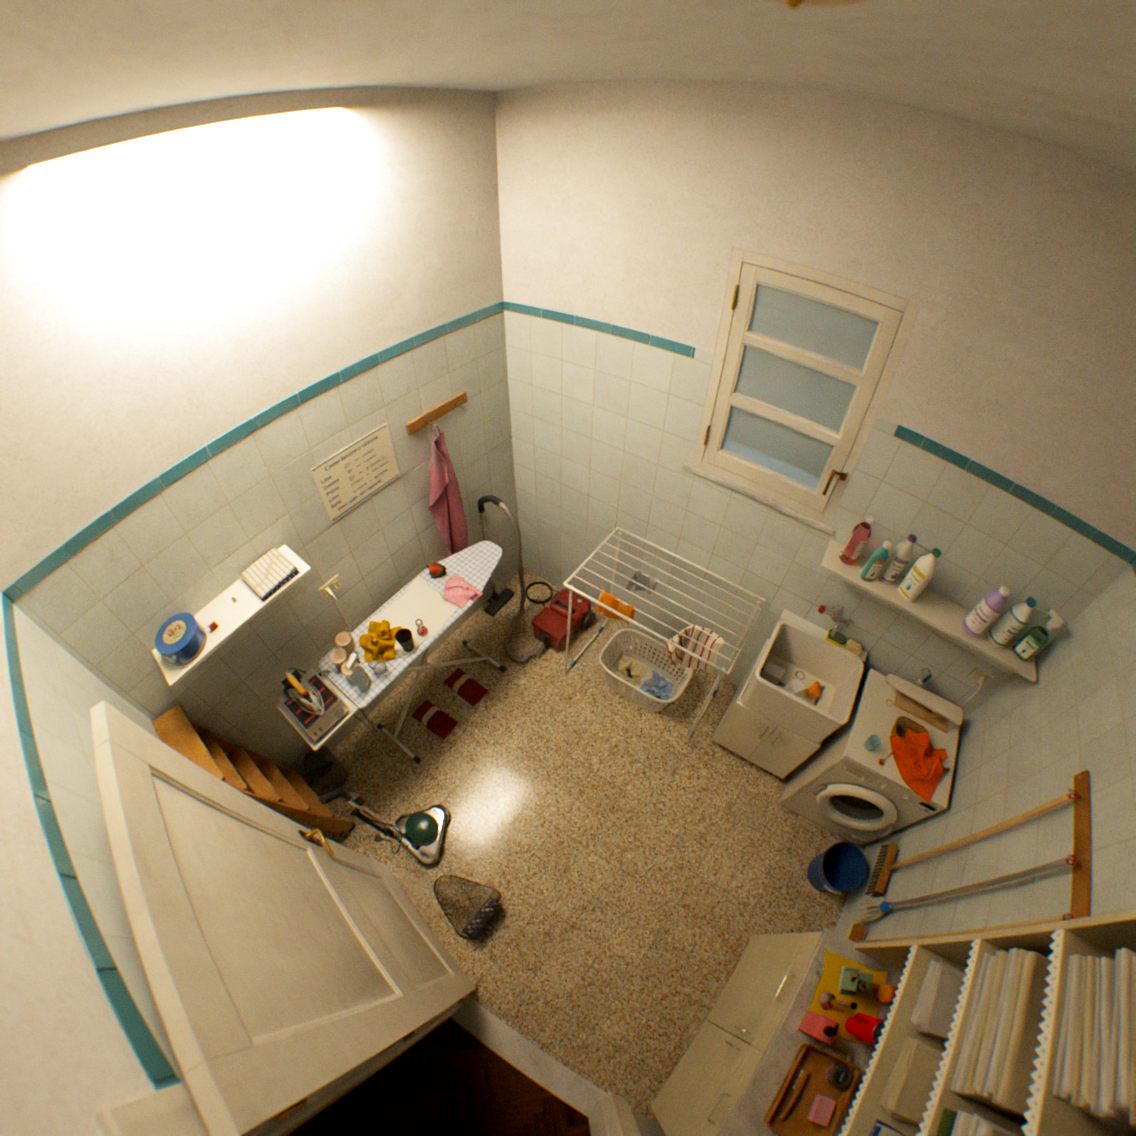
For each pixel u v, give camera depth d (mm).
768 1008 1243
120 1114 229
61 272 721
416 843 2198
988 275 983
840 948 1237
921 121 830
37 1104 181
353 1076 653
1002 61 389
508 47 821
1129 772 771
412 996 1110
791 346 1573
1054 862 835
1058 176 691
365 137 1210
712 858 2258
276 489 1673
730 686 3016
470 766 2639
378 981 1015
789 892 2086
